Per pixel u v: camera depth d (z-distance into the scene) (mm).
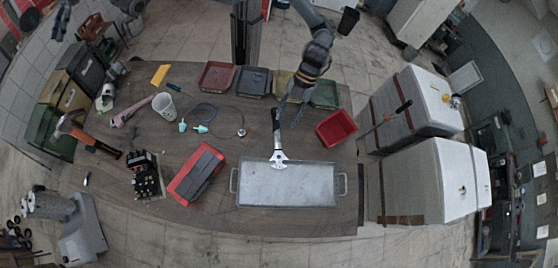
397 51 2569
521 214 776
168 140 618
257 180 616
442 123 936
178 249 1148
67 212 736
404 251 1364
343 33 2343
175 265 1090
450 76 2761
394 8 2302
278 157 660
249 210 578
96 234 915
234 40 1022
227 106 704
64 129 270
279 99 729
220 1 579
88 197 1036
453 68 2751
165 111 560
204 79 728
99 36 1181
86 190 473
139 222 1157
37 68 606
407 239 1417
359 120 1831
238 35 967
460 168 819
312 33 642
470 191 771
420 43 2348
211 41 1947
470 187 783
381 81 2141
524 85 901
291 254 1273
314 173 654
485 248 1230
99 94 629
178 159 600
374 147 1551
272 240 1299
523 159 979
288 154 670
